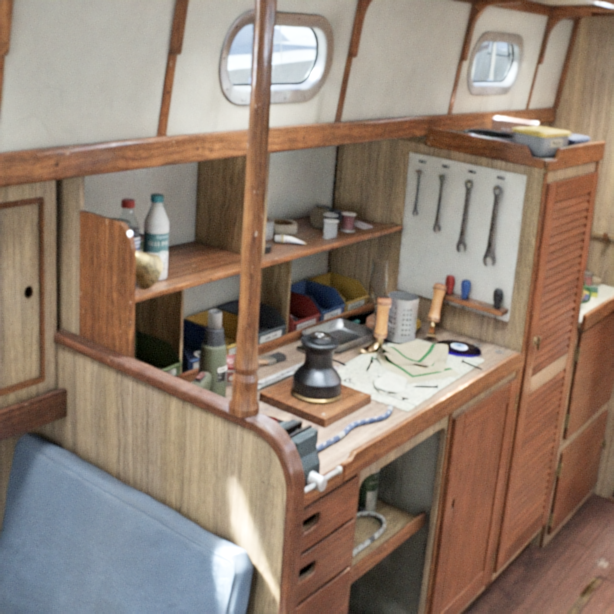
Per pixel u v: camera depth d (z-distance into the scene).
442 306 3.106
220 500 1.785
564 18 3.536
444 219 3.033
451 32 2.978
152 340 2.561
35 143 1.775
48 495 1.985
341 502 2.141
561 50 3.805
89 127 1.875
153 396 1.853
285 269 2.864
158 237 2.294
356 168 3.223
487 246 2.922
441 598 2.802
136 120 1.978
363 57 2.611
